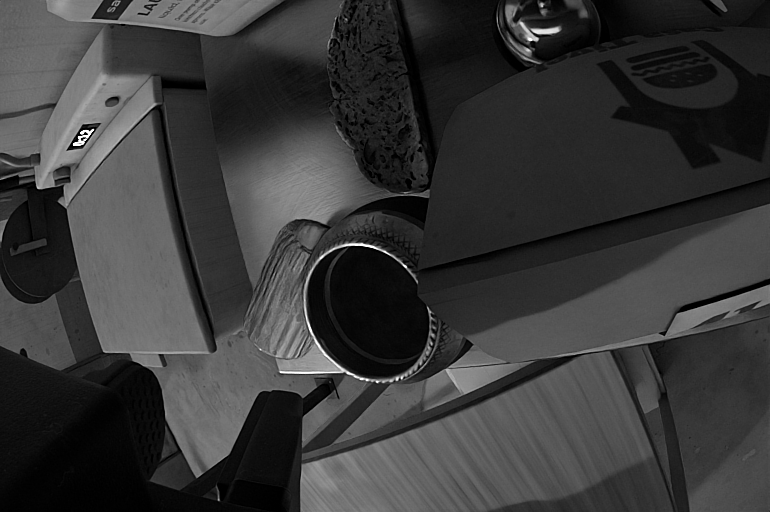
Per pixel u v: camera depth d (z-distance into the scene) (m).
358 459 0.472
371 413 1.476
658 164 0.067
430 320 0.173
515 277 0.076
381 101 0.276
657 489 0.301
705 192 0.056
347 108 0.287
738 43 0.070
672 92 0.076
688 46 0.084
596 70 0.102
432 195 0.103
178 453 2.405
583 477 0.341
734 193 0.052
